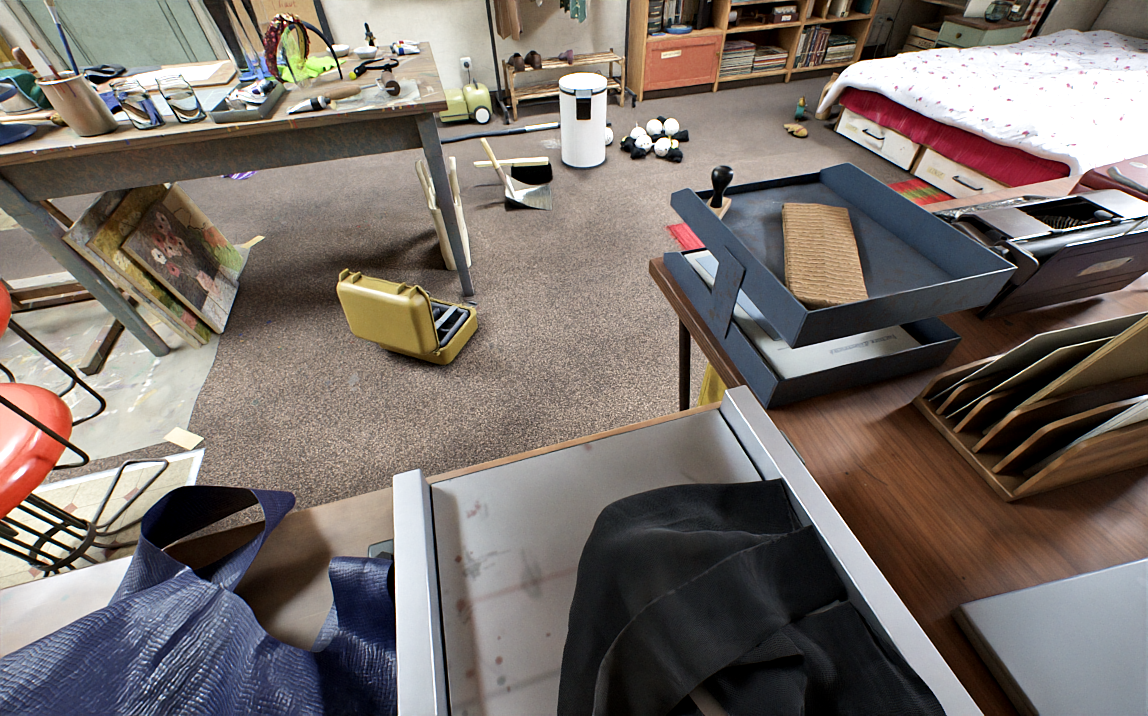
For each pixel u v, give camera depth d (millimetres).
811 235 623
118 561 369
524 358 1689
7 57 2541
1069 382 448
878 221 667
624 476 374
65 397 1612
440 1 3047
